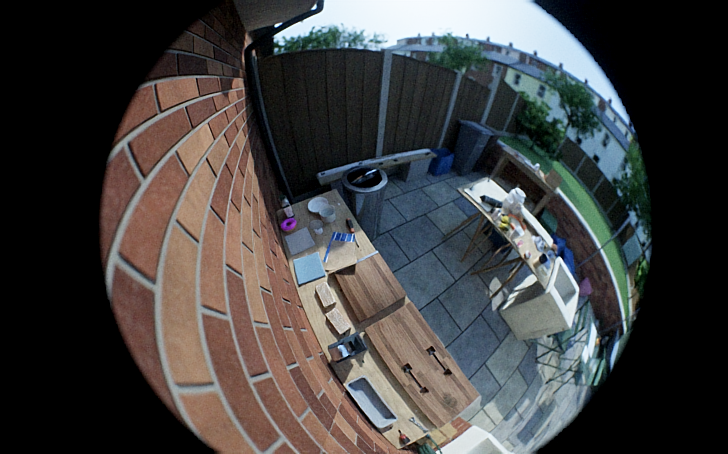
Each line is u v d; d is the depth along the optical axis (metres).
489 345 1.099
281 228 0.913
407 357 0.526
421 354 0.533
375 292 0.698
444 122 2.198
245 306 0.240
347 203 1.344
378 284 0.722
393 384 0.474
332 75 1.052
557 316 0.648
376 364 0.530
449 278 1.562
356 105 1.439
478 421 0.557
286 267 0.713
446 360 0.510
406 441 0.255
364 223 1.475
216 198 0.262
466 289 1.487
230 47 0.212
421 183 2.508
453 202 2.298
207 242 0.193
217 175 0.286
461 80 1.608
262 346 0.216
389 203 2.165
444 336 1.199
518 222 1.156
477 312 1.328
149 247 0.056
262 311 0.299
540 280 0.802
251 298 0.281
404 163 2.302
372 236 1.705
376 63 1.113
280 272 0.586
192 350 0.064
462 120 2.244
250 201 0.519
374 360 0.541
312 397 0.230
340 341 0.572
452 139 2.659
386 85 1.346
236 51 0.305
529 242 1.022
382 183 1.233
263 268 0.431
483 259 1.717
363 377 0.455
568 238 1.684
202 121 0.191
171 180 0.108
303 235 0.890
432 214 2.102
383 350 0.543
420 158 2.189
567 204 1.570
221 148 0.314
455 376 0.458
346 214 1.015
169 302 0.066
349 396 0.420
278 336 0.302
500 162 2.277
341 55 0.918
